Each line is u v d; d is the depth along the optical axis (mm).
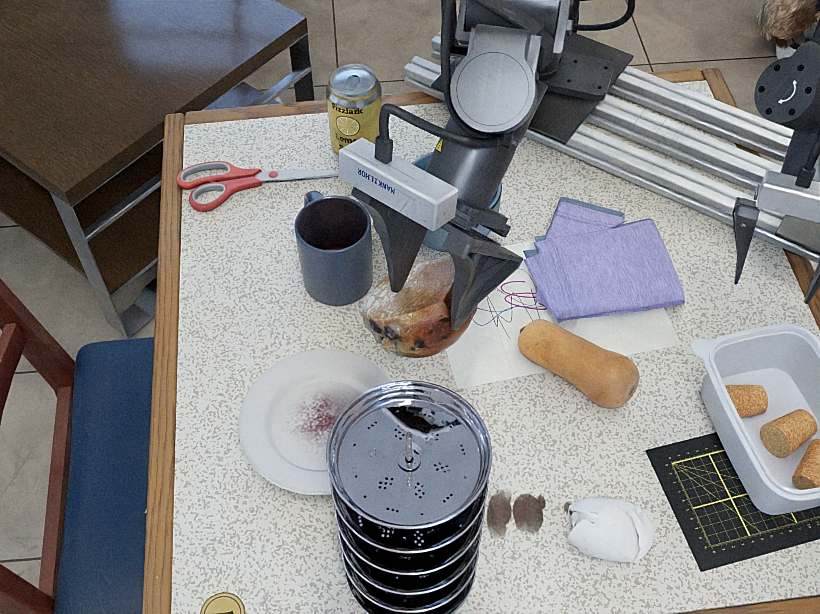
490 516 928
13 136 1689
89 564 1182
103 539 1199
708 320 1063
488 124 641
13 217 1952
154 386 1020
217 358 1040
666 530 918
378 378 1003
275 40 1839
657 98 1244
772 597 878
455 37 708
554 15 687
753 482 918
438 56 1320
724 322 1061
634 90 1256
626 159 1168
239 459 968
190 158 1220
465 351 1042
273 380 1003
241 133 1246
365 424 722
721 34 2525
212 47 1826
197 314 1075
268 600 882
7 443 1828
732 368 1007
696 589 884
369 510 680
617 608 874
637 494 941
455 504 682
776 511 915
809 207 809
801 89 809
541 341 995
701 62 2459
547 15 688
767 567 895
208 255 1126
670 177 1149
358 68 1138
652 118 1210
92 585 1167
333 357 1019
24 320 1267
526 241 1133
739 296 1082
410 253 805
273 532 922
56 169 1639
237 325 1066
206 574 898
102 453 1271
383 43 2515
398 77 2435
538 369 1027
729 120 1207
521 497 940
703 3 2604
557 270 1085
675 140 1188
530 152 1220
